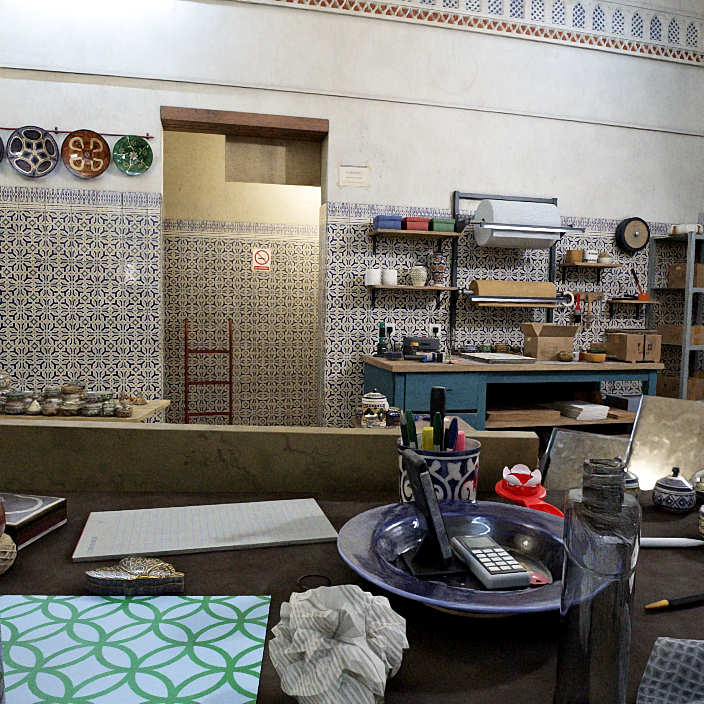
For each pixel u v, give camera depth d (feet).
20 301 12.212
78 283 12.437
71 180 12.263
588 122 14.833
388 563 1.893
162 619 1.776
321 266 14.081
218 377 17.362
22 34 11.814
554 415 13.204
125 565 2.012
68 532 2.437
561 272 14.999
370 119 13.596
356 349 13.938
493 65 14.169
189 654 1.600
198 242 16.926
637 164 15.288
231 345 16.635
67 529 2.469
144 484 3.184
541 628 1.771
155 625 1.741
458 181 14.203
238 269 17.243
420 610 1.872
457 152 14.138
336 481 3.149
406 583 1.739
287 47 13.041
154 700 1.406
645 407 8.302
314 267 17.746
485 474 3.118
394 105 13.697
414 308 14.181
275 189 17.322
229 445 3.124
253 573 2.111
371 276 13.345
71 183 12.268
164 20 12.414
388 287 13.249
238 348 17.427
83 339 12.549
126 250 12.603
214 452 3.135
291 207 17.471
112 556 2.188
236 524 2.523
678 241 15.703
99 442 3.142
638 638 1.715
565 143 14.767
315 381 18.033
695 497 2.762
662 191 15.526
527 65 14.368
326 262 13.608
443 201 14.157
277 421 17.867
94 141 12.123
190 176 16.752
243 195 17.129
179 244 16.811
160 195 12.676
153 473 3.169
